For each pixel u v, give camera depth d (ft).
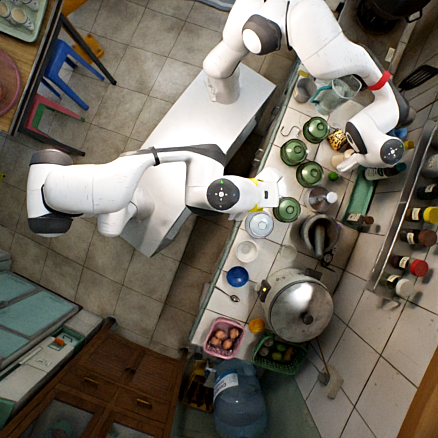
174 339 5.973
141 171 1.552
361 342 2.283
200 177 1.701
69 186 1.307
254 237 3.107
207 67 2.529
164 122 3.713
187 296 5.921
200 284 5.911
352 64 1.529
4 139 5.673
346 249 3.192
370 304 2.410
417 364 1.650
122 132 5.717
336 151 3.128
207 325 3.216
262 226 2.882
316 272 2.696
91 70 5.093
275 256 3.182
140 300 5.914
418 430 1.079
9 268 5.702
